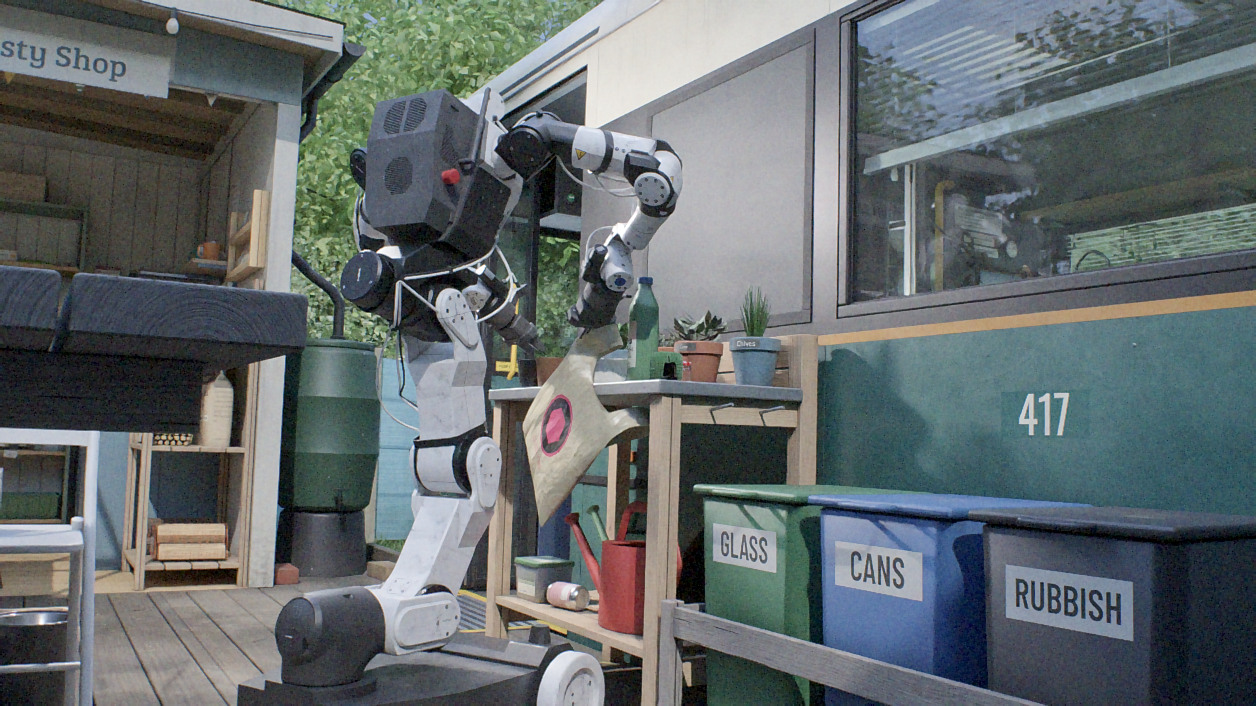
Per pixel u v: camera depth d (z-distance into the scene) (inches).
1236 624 51.69
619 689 108.34
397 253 84.60
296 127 174.93
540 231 194.04
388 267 81.97
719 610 80.45
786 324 102.59
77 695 96.67
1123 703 50.88
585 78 148.54
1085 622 52.95
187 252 245.40
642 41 131.32
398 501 349.20
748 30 111.74
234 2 158.09
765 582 75.73
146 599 152.08
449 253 88.15
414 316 85.05
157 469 185.47
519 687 84.41
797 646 69.90
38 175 219.03
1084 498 72.81
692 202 118.78
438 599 84.12
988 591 58.53
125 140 234.96
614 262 92.35
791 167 103.76
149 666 109.96
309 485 182.97
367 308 82.77
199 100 199.35
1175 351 67.69
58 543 69.53
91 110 213.76
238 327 20.00
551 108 164.66
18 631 88.42
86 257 233.68
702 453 113.68
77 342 20.02
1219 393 64.91
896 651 64.30
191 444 185.19
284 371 171.83
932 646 61.81
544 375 110.44
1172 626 49.31
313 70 181.00
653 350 96.40
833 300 97.12
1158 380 68.59
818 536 73.97
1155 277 69.37
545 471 98.83
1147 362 69.38
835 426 95.68
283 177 173.35
